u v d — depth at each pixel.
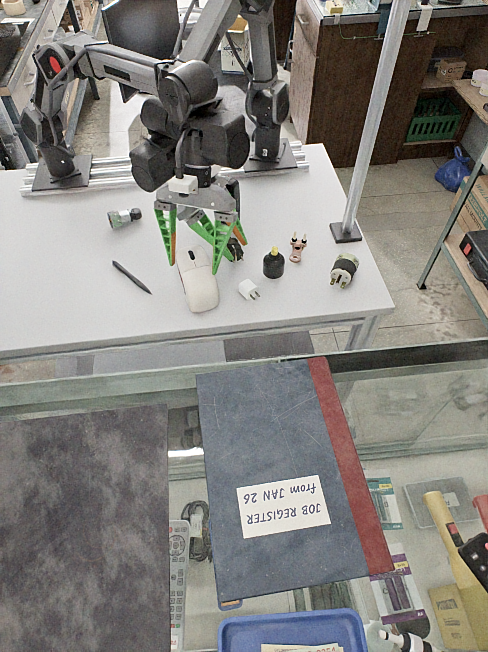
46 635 0.476
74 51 0.705
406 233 2.211
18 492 0.569
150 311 0.830
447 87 2.245
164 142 0.773
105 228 0.981
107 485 0.572
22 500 0.563
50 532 0.539
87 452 0.600
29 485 0.574
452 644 0.825
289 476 0.556
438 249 1.778
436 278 2.018
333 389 0.631
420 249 2.138
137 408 0.639
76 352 0.833
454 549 0.718
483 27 2.224
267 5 0.769
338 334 1.834
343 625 0.476
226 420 0.605
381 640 0.736
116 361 1.296
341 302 0.834
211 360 1.291
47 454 0.599
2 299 0.857
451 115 2.396
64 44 0.703
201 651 0.761
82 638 0.473
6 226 0.992
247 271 0.890
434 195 2.396
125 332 0.801
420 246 2.151
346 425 0.600
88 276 0.890
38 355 0.830
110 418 0.630
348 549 0.504
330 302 0.835
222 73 3.368
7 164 1.534
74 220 1.000
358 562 0.496
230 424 0.601
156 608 0.488
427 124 2.567
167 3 3.115
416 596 0.708
